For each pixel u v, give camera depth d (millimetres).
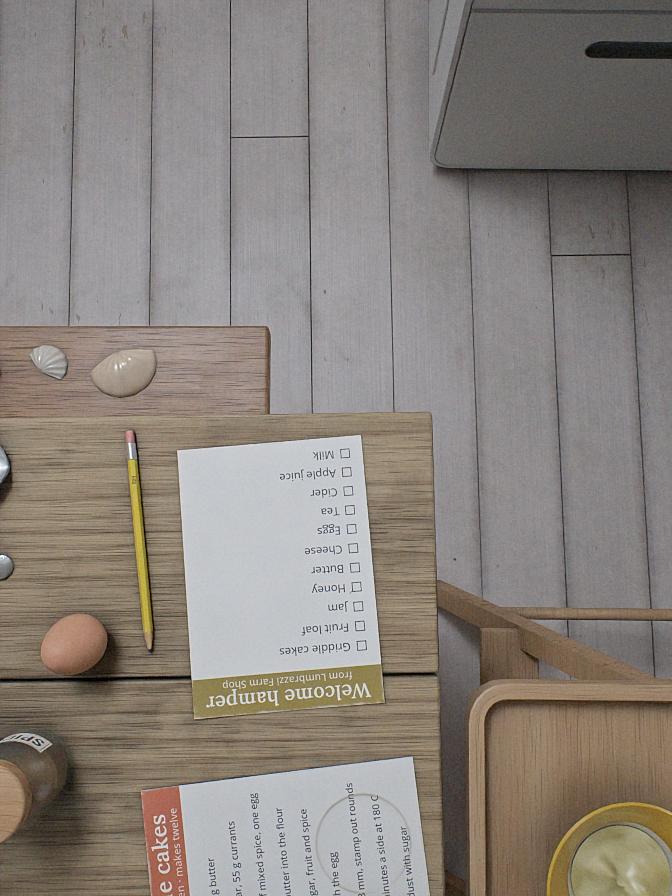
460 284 1437
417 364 1421
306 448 649
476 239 1446
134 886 614
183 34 1490
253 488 646
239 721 627
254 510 644
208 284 1438
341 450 649
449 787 1343
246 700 628
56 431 652
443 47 1214
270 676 630
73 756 625
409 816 618
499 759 629
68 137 1468
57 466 649
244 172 1460
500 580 1380
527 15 1023
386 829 617
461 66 1135
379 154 1464
